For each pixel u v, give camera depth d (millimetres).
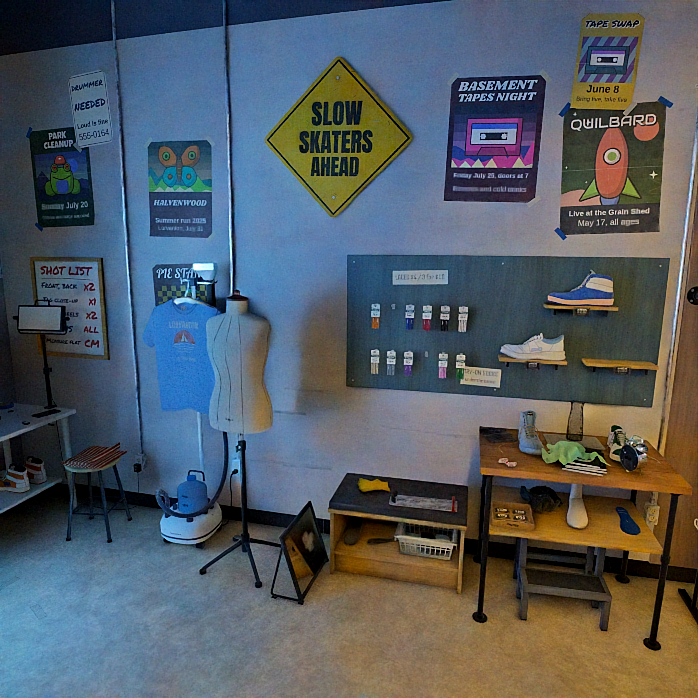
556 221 2488
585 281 2407
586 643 2214
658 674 2037
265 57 2694
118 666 2062
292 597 2518
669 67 2255
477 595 2543
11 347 3472
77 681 1980
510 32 2388
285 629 2295
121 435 3369
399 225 2679
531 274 2540
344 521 2895
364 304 2779
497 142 2488
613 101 2331
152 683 1982
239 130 2800
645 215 2385
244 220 2887
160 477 3351
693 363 2431
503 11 2379
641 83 2294
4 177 3240
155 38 2825
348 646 2196
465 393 2729
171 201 2975
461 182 2564
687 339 2419
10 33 3046
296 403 3010
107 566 2746
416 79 2529
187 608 2424
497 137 2484
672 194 2343
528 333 2594
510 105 2445
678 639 2231
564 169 2437
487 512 2267
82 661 2083
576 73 2348
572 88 2363
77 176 3103
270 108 2736
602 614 2283
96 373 3330
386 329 2774
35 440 3567
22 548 2898
